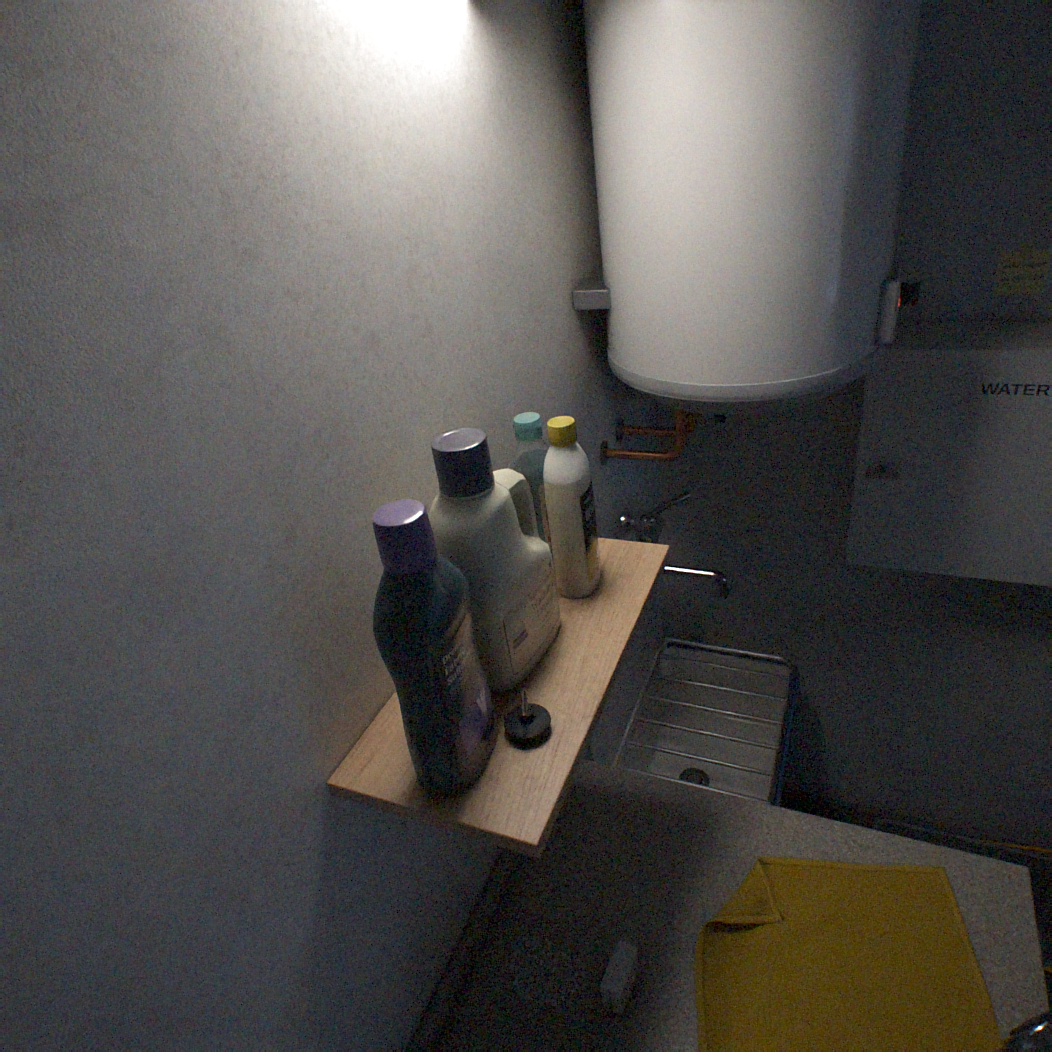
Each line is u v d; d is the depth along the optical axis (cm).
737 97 86.6
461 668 63.2
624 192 100.9
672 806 118.8
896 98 90.9
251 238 55.7
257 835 62.7
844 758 201.3
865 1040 87.9
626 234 103.8
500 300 94.1
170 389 50.5
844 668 186.3
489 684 76.2
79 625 46.1
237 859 60.8
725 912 101.2
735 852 110.6
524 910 107.3
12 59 39.4
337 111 63.0
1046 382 121.9
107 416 46.5
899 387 131.3
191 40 49.3
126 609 49.1
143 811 51.9
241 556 58.0
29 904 44.9
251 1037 64.5
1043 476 129.6
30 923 45.1
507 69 89.7
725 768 179.1
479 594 69.8
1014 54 115.0
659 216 98.0
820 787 210.3
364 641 74.2
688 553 186.8
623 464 151.0
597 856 113.0
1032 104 117.2
